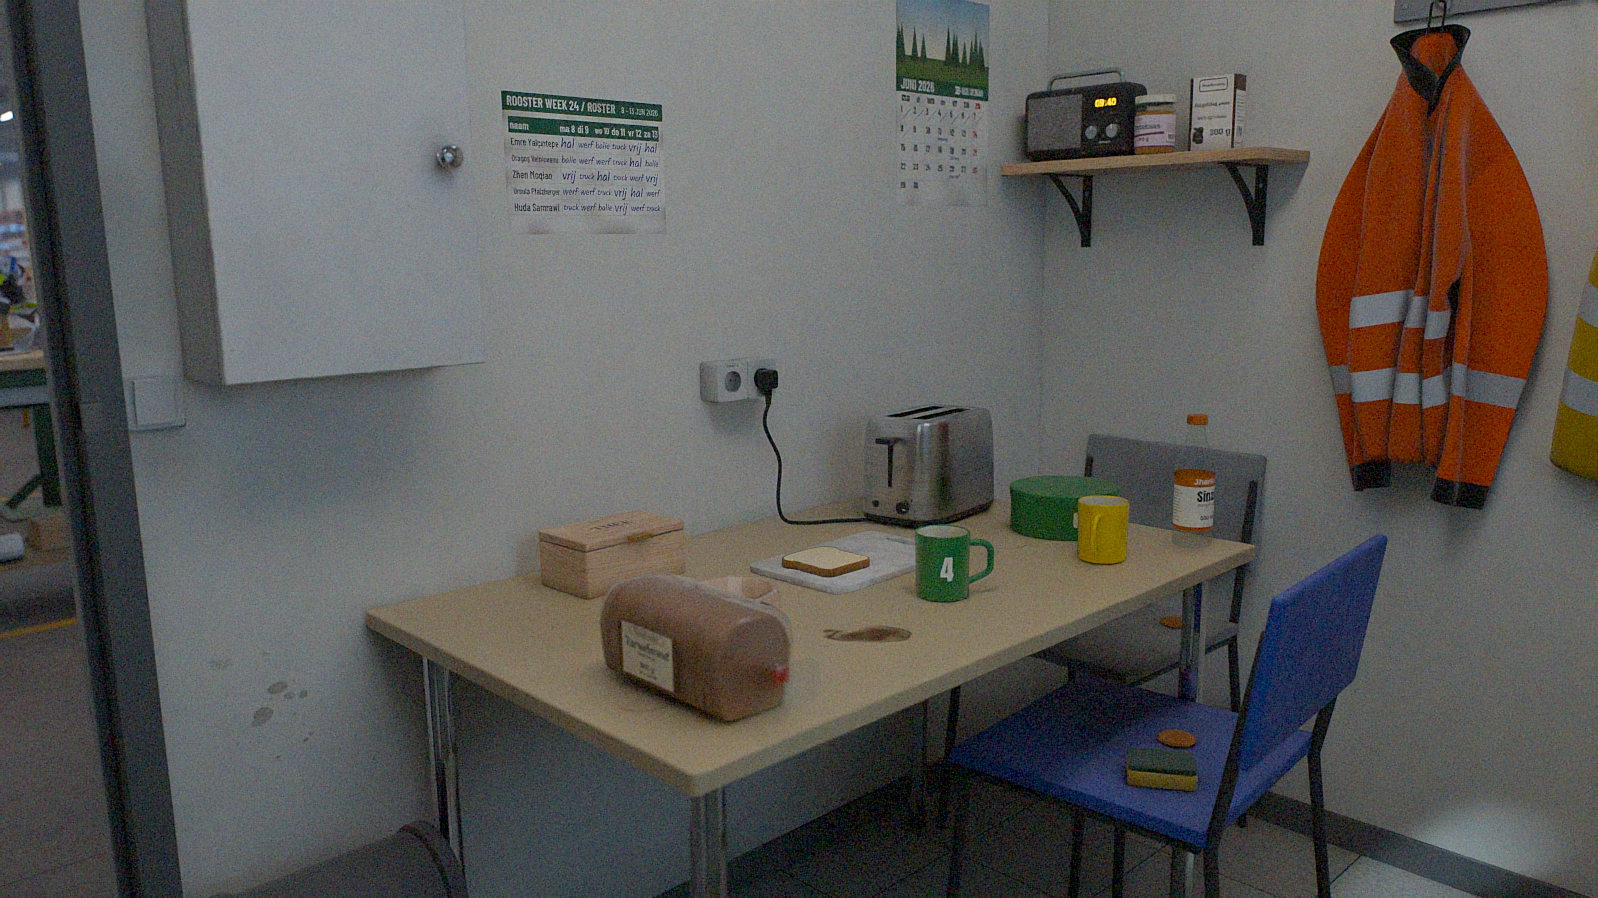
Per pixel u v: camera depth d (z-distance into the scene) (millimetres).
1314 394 2310
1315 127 2242
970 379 2585
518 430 1811
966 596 1674
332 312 1439
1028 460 2777
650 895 2111
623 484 1962
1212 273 2430
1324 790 2403
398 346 1503
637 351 1950
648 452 1991
